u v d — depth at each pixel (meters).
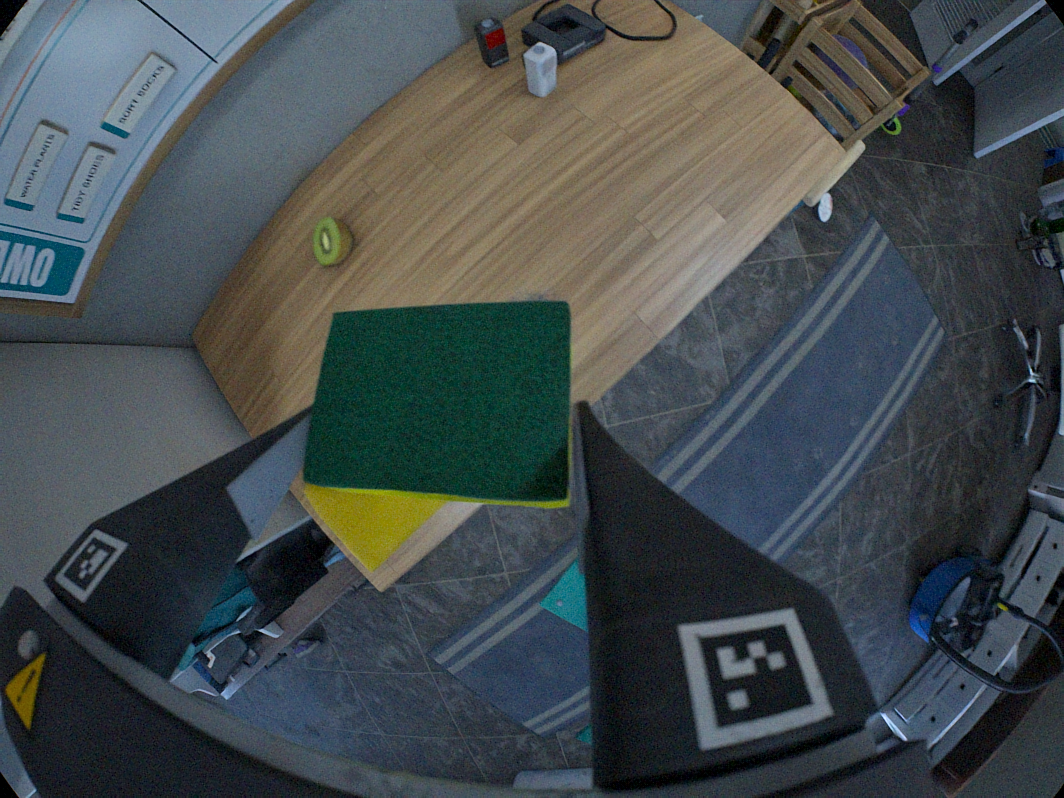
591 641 0.058
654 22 0.401
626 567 0.060
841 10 0.626
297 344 0.462
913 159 1.074
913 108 1.039
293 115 0.342
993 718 0.674
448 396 0.113
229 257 0.442
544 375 0.112
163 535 0.059
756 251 1.175
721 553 0.060
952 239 1.088
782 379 1.196
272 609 0.454
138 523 0.059
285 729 1.455
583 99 0.420
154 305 0.370
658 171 0.422
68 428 0.220
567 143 0.426
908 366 1.153
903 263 1.124
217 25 0.163
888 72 0.753
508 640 1.312
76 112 0.109
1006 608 0.788
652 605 0.052
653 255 0.430
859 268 1.144
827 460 1.202
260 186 0.393
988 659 0.864
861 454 1.191
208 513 0.071
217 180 0.327
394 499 0.444
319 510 0.443
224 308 0.466
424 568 1.314
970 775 0.493
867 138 1.092
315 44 0.274
